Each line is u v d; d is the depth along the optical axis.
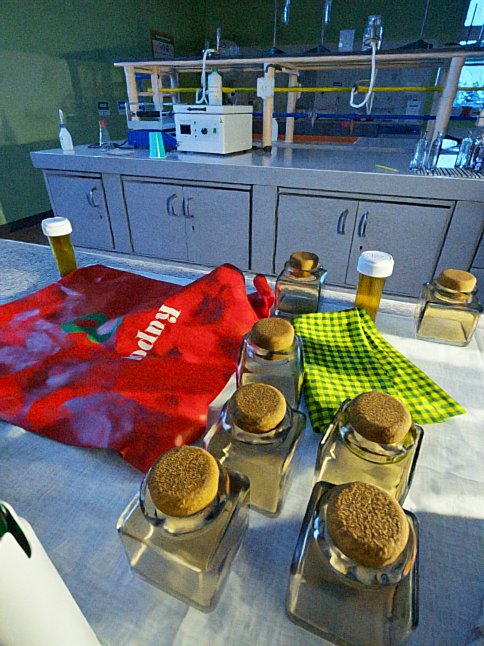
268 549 0.237
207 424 0.327
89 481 0.278
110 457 0.297
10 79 3.321
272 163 1.734
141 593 0.215
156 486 0.185
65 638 0.128
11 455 0.297
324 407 0.326
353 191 1.576
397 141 2.757
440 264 1.624
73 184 2.104
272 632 0.199
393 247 1.658
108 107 4.506
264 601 0.212
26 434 0.314
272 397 0.242
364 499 0.180
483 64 2.115
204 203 1.876
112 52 4.407
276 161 1.793
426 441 0.313
